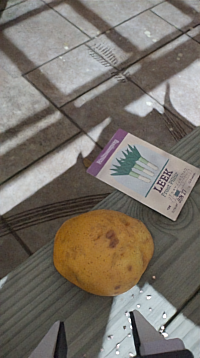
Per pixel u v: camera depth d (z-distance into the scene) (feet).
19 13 5.864
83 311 1.042
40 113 4.717
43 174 4.202
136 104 4.907
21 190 4.068
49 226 3.849
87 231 0.940
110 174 1.297
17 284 1.073
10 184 4.102
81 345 0.993
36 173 4.204
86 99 4.902
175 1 6.313
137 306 1.058
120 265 0.906
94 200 4.054
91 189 4.130
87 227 0.947
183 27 5.913
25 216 3.896
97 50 5.479
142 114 4.813
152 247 0.998
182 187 1.283
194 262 1.142
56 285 1.078
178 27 5.904
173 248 1.164
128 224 0.966
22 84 4.989
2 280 1.077
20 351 0.976
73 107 4.807
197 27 5.934
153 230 1.194
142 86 5.105
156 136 4.619
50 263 1.113
